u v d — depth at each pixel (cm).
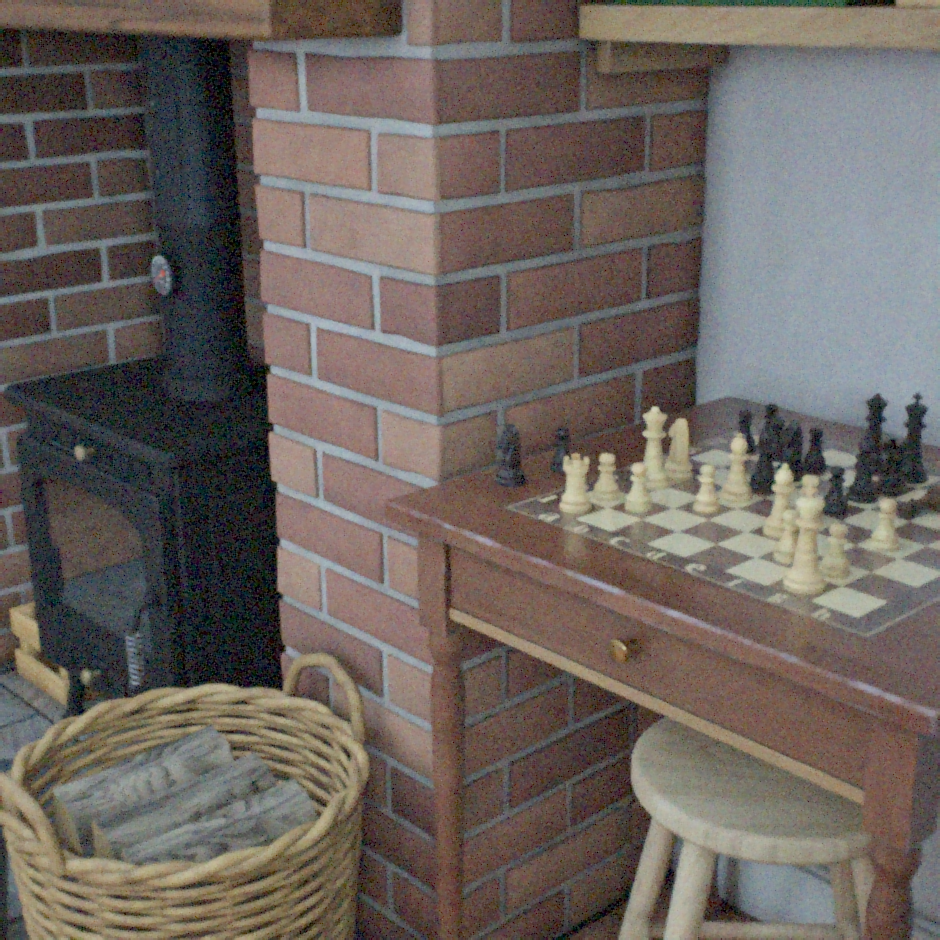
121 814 166.6
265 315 177.0
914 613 119.0
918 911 180.4
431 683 151.9
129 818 166.4
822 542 134.0
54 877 154.0
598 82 161.9
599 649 131.8
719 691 122.0
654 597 122.5
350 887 171.4
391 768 179.6
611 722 192.0
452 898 159.6
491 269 158.2
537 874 188.6
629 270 172.9
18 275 256.2
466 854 178.4
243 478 212.1
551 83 156.8
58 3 164.4
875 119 160.0
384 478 166.6
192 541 208.6
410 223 152.9
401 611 170.2
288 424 178.6
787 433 149.0
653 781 146.7
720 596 122.6
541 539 135.4
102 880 150.1
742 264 177.7
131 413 218.9
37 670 264.4
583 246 166.7
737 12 141.7
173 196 216.5
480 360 159.4
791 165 169.3
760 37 140.4
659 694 127.4
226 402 224.2
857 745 112.5
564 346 168.3
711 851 142.7
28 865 157.8
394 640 172.8
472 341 158.8
